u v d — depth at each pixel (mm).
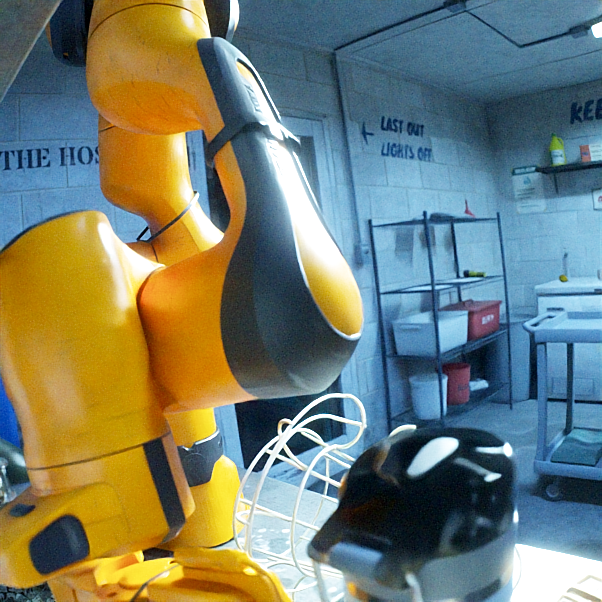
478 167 4148
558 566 453
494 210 4318
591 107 3593
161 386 306
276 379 272
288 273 262
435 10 2358
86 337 239
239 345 266
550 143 3945
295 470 2709
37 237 242
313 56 2834
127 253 310
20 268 236
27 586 184
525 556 488
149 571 269
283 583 521
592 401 3365
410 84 3506
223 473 657
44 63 1788
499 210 4391
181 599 221
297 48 2750
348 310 282
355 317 289
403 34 2711
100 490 224
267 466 387
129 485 235
